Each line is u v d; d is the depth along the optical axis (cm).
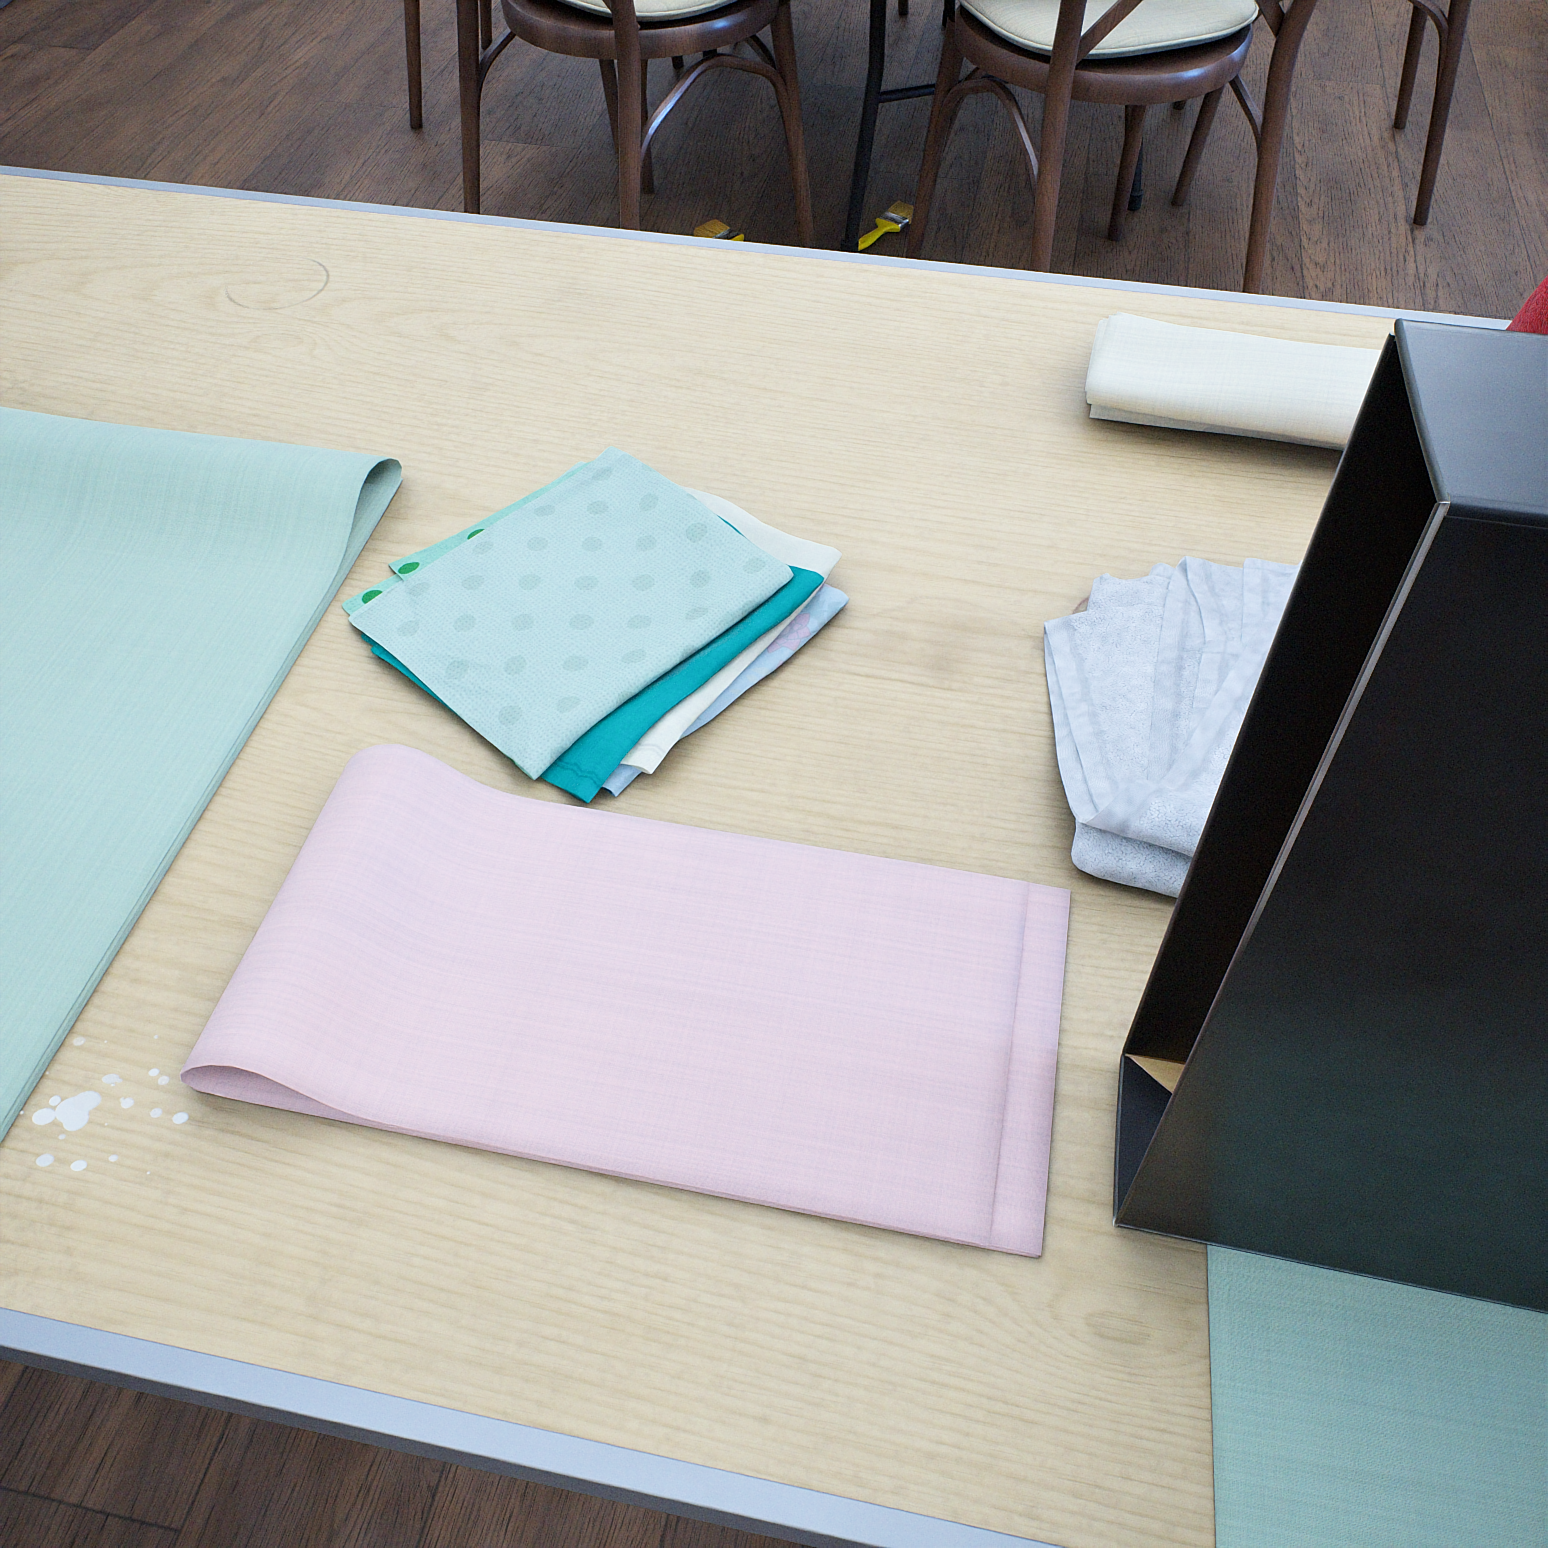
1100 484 77.2
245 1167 51.2
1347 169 259.1
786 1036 54.2
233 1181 50.9
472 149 217.4
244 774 63.6
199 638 68.6
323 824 58.9
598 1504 112.9
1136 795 56.9
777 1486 44.1
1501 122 271.3
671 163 261.7
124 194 99.0
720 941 57.0
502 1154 51.5
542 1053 53.6
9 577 71.7
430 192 254.8
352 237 95.0
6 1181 50.9
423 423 81.1
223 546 72.7
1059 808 62.1
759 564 68.7
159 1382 46.3
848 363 84.9
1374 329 87.1
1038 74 184.4
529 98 279.9
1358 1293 48.0
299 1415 45.7
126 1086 53.4
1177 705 63.3
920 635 69.4
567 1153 51.0
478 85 211.7
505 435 80.3
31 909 58.1
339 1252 49.2
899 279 91.2
